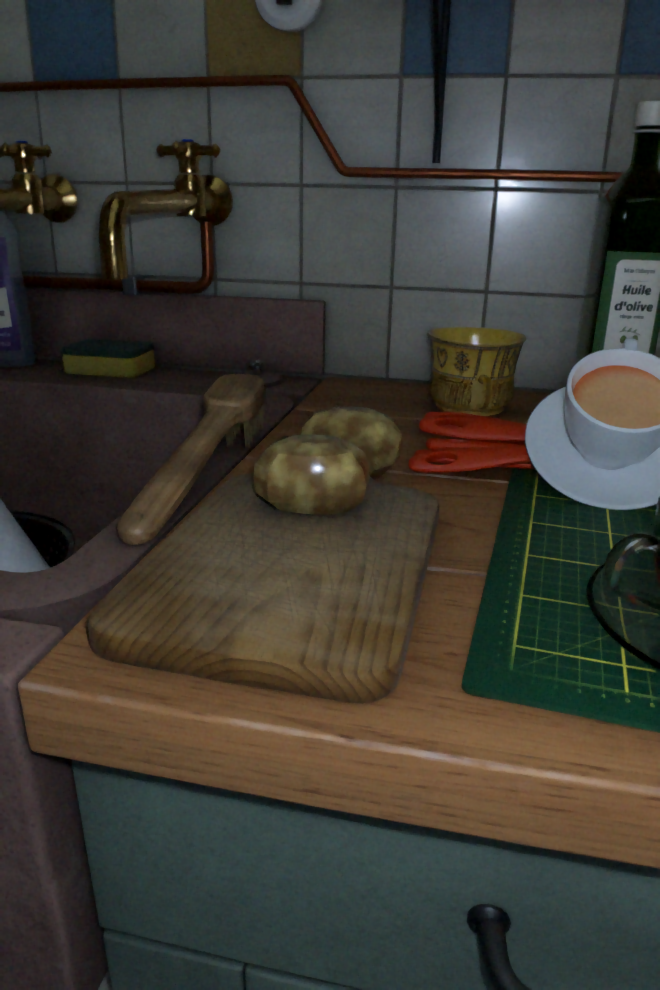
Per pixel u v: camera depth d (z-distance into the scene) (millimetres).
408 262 800
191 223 836
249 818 347
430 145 751
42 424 830
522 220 759
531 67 704
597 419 482
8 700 314
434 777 278
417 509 455
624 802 263
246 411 588
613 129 709
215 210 811
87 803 369
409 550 401
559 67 699
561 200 743
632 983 334
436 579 403
